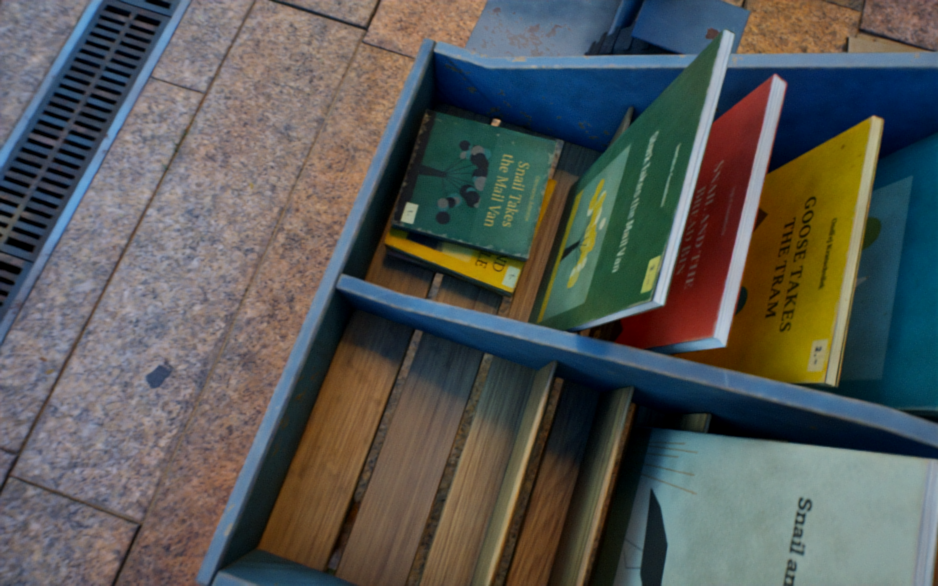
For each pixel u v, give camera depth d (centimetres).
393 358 54.7
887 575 25.2
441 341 55.2
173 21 94.5
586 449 52.2
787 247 41.1
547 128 59.4
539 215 55.0
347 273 49.9
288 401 45.5
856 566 26.8
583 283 42.4
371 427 53.1
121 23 95.3
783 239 41.9
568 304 44.2
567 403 54.1
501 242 52.4
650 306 30.6
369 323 55.5
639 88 48.7
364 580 50.0
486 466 52.5
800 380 34.9
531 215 53.1
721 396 37.4
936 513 25.0
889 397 35.9
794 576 29.9
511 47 94.1
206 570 42.1
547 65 50.2
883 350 37.6
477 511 51.6
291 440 50.0
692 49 64.4
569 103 54.0
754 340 40.9
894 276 38.9
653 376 38.6
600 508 42.8
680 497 42.2
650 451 48.8
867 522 27.0
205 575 42.1
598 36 95.0
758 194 36.6
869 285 40.8
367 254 54.5
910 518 25.1
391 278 56.6
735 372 35.3
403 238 54.1
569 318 42.6
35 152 89.6
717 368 35.8
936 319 34.7
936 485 25.3
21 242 95.5
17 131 89.1
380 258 57.1
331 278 47.7
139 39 94.9
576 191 55.8
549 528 51.3
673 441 45.9
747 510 35.0
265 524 50.8
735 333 43.5
